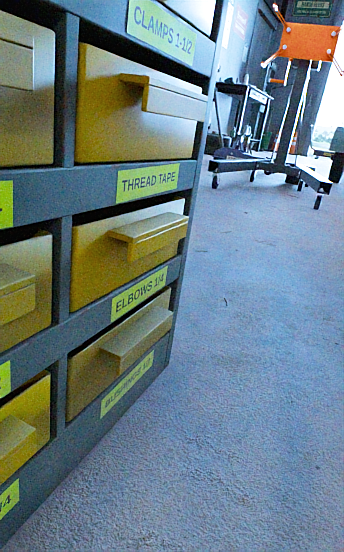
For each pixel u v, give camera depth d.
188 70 0.320
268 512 0.324
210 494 0.331
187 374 0.484
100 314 0.296
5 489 0.251
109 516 0.300
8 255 0.196
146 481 0.334
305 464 0.378
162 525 0.300
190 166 0.369
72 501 0.307
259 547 0.295
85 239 0.252
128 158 0.270
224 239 1.096
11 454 0.213
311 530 0.315
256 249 1.050
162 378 0.469
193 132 0.357
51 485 0.306
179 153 0.343
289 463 0.376
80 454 0.337
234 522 0.311
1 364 0.212
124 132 0.257
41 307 0.232
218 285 0.771
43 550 0.271
